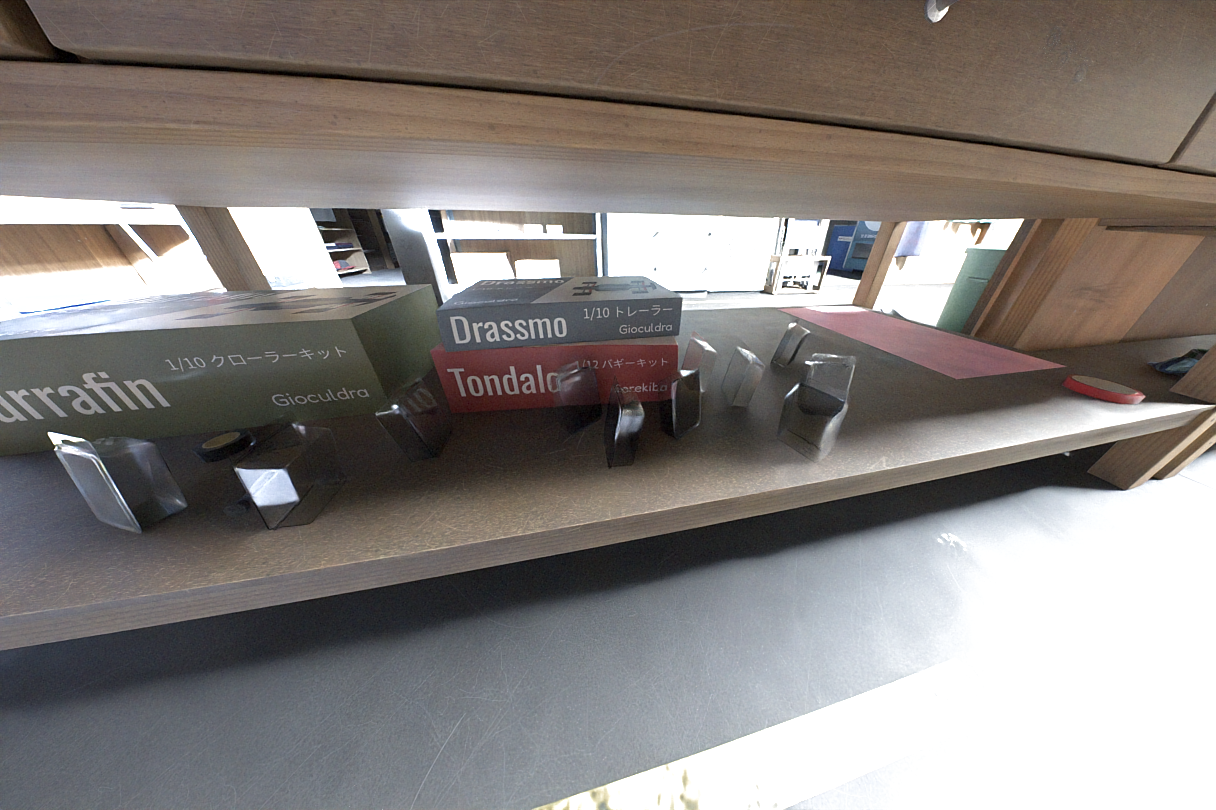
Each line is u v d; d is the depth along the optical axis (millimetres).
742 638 391
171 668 349
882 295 2698
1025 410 493
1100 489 626
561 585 449
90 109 110
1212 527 539
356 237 3454
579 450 390
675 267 2272
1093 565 477
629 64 134
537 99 138
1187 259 998
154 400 376
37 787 264
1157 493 615
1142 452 599
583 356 448
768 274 2721
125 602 224
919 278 3363
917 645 384
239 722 312
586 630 397
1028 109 182
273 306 452
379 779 282
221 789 272
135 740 296
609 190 401
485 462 368
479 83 131
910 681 352
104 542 262
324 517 293
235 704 324
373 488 327
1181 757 292
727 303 2280
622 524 313
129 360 350
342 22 111
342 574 264
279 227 2002
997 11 153
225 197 487
